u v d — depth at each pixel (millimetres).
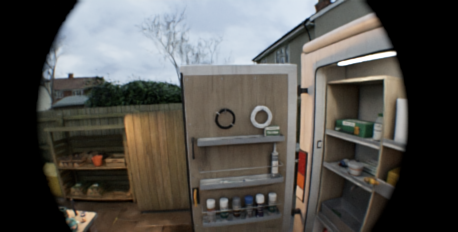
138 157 2456
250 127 1187
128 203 2848
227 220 1196
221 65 1117
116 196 2895
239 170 1220
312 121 1216
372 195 782
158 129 2443
